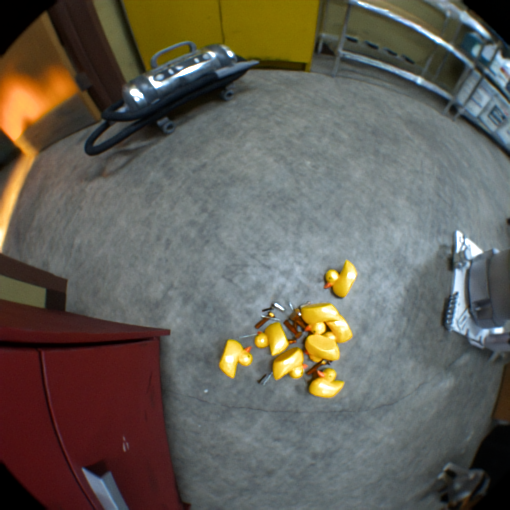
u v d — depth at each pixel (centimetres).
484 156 73.5
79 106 60.9
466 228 57.4
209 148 65.6
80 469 8.2
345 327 45.0
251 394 45.7
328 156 64.2
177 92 53.1
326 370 43.5
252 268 54.3
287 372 42.9
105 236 57.6
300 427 42.6
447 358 44.9
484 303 40.6
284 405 44.7
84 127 78.2
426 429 38.0
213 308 51.7
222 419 43.6
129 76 65.8
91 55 38.1
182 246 56.1
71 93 50.5
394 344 47.9
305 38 60.1
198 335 49.8
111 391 21.2
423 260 54.1
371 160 64.3
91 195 62.6
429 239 56.0
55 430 8.7
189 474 37.2
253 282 53.3
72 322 26.9
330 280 50.3
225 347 45.4
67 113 61.3
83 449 10.9
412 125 72.9
